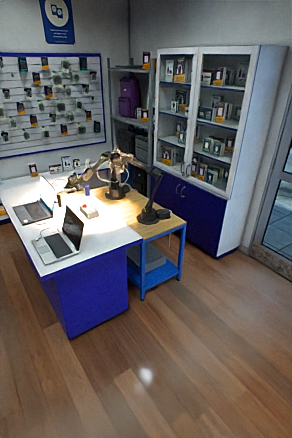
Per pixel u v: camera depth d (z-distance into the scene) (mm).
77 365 1906
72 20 3127
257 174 2585
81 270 1784
